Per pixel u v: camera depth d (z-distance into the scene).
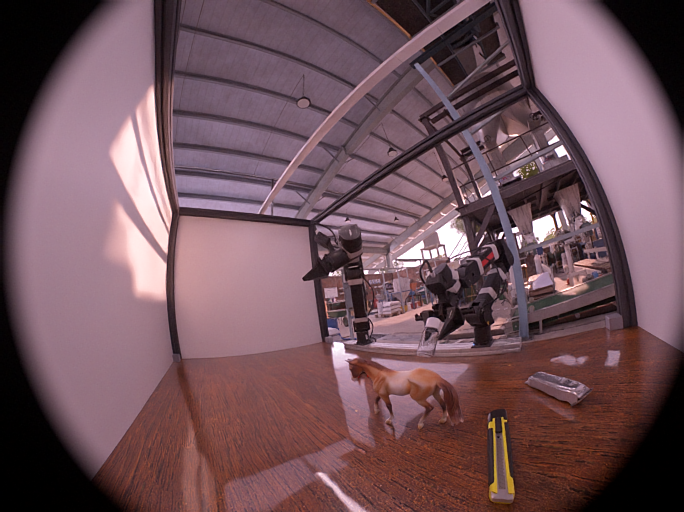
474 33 2.174
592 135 0.193
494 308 4.010
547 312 1.555
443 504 0.080
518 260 1.906
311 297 1.308
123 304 0.253
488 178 2.245
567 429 0.091
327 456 0.199
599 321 0.952
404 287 8.614
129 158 0.236
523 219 3.605
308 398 0.437
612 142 0.140
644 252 0.124
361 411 0.351
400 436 0.235
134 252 0.340
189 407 0.282
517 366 0.325
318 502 0.104
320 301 1.297
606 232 0.232
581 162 0.274
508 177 3.914
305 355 0.921
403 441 0.219
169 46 0.162
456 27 2.265
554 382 0.169
